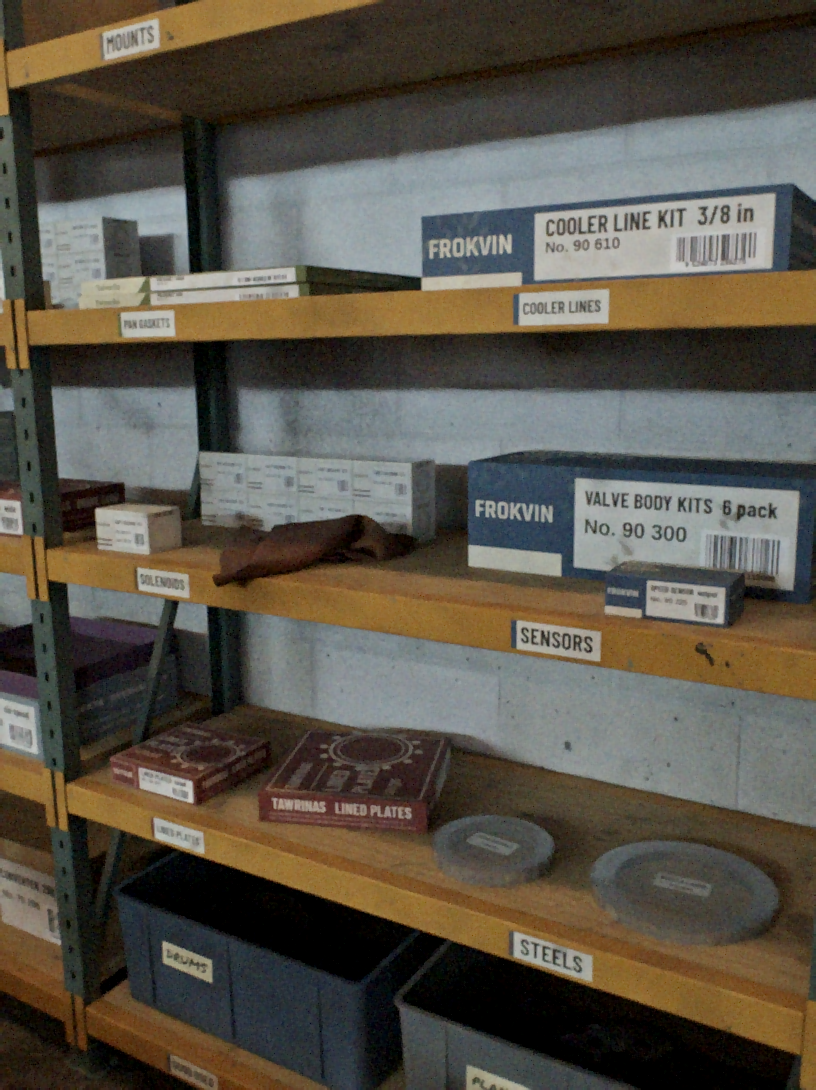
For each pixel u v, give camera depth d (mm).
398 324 1180
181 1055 1626
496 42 1378
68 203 2087
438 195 1633
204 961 1637
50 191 2105
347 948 1904
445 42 1375
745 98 1365
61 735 1654
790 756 1484
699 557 1241
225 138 1842
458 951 1586
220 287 1373
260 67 1482
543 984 1695
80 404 2170
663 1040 1545
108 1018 1717
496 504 1383
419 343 1699
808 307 942
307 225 1777
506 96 1545
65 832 1693
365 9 1147
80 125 1832
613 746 1634
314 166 1750
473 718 1768
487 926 1259
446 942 1566
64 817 1679
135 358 2056
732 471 1235
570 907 1276
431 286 1197
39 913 1889
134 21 1314
